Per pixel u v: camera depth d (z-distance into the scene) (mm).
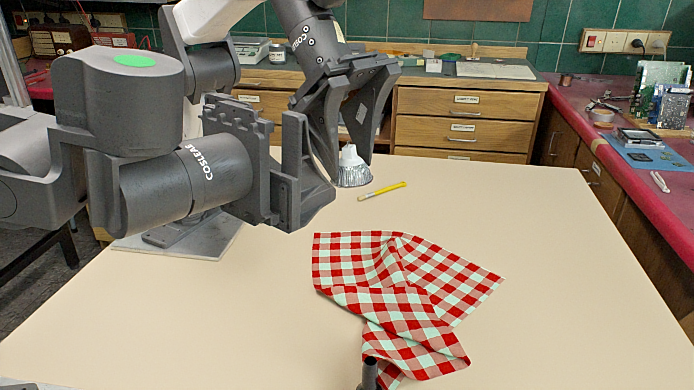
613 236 939
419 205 1045
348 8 2148
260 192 367
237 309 739
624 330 707
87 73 261
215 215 973
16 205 288
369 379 551
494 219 994
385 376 624
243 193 371
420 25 2136
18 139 297
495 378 625
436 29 2134
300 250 885
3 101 1766
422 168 1222
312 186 416
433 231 949
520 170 1217
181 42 648
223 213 987
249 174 364
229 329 700
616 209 1288
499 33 2102
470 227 964
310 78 465
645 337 695
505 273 828
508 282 806
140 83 261
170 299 759
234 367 637
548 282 807
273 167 468
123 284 791
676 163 1222
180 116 295
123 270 825
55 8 2360
